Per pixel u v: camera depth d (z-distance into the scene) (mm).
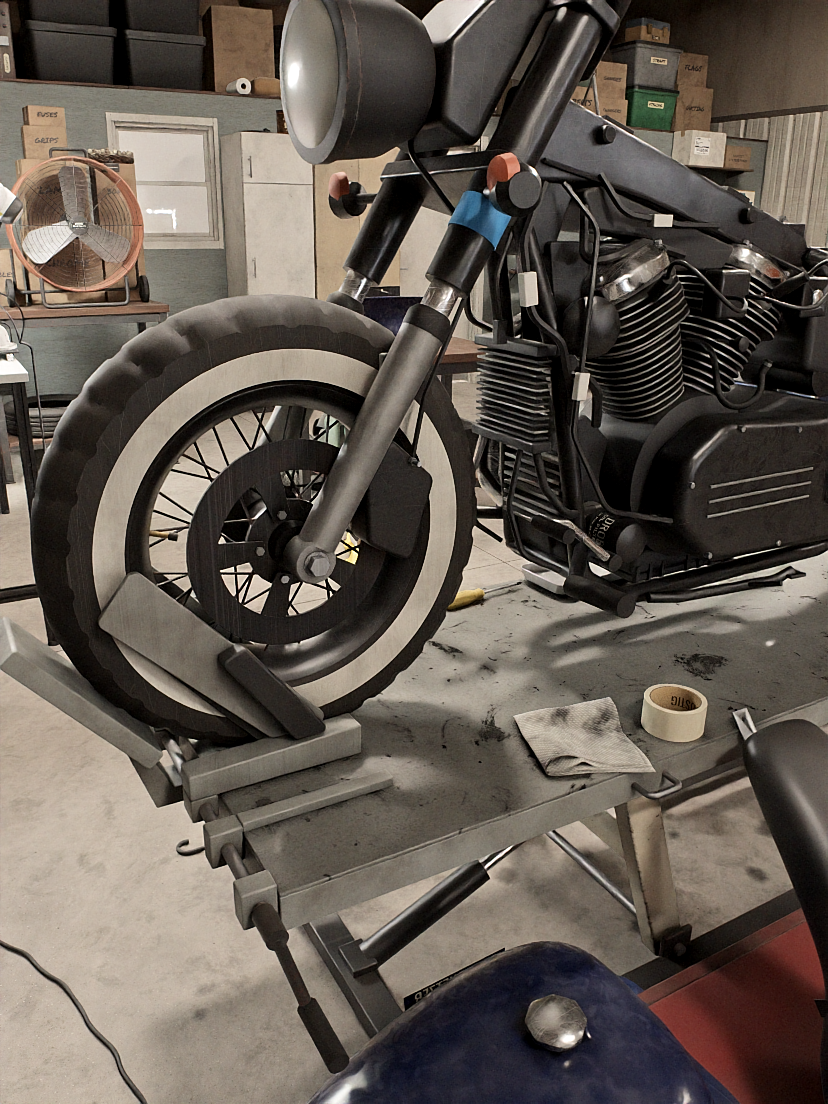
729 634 1699
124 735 1172
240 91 6289
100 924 1754
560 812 1223
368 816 1163
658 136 8154
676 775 1330
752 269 1464
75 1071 1438
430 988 1246
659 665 1575
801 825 1214
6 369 2673
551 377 1323
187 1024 1533
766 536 1507
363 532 1221
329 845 1107
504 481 1519
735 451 1402
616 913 1800
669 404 1447
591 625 1733
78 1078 1426
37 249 4599
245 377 1102
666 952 1608
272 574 1207
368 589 1281
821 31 8410
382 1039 1116
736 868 1930
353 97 1022
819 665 1579
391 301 4292
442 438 1267
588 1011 1091
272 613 1216
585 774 1257
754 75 9165
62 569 1066
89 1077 1429
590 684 1508
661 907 1594
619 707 1435
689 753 1329
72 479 1041
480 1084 1017
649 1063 1027
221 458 5313
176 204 6333
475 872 1657
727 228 1449
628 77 8088
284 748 1232
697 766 1350
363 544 1253
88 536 1062
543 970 1160
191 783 1174
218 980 1627
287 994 1599
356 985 1550
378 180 6466
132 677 1147
